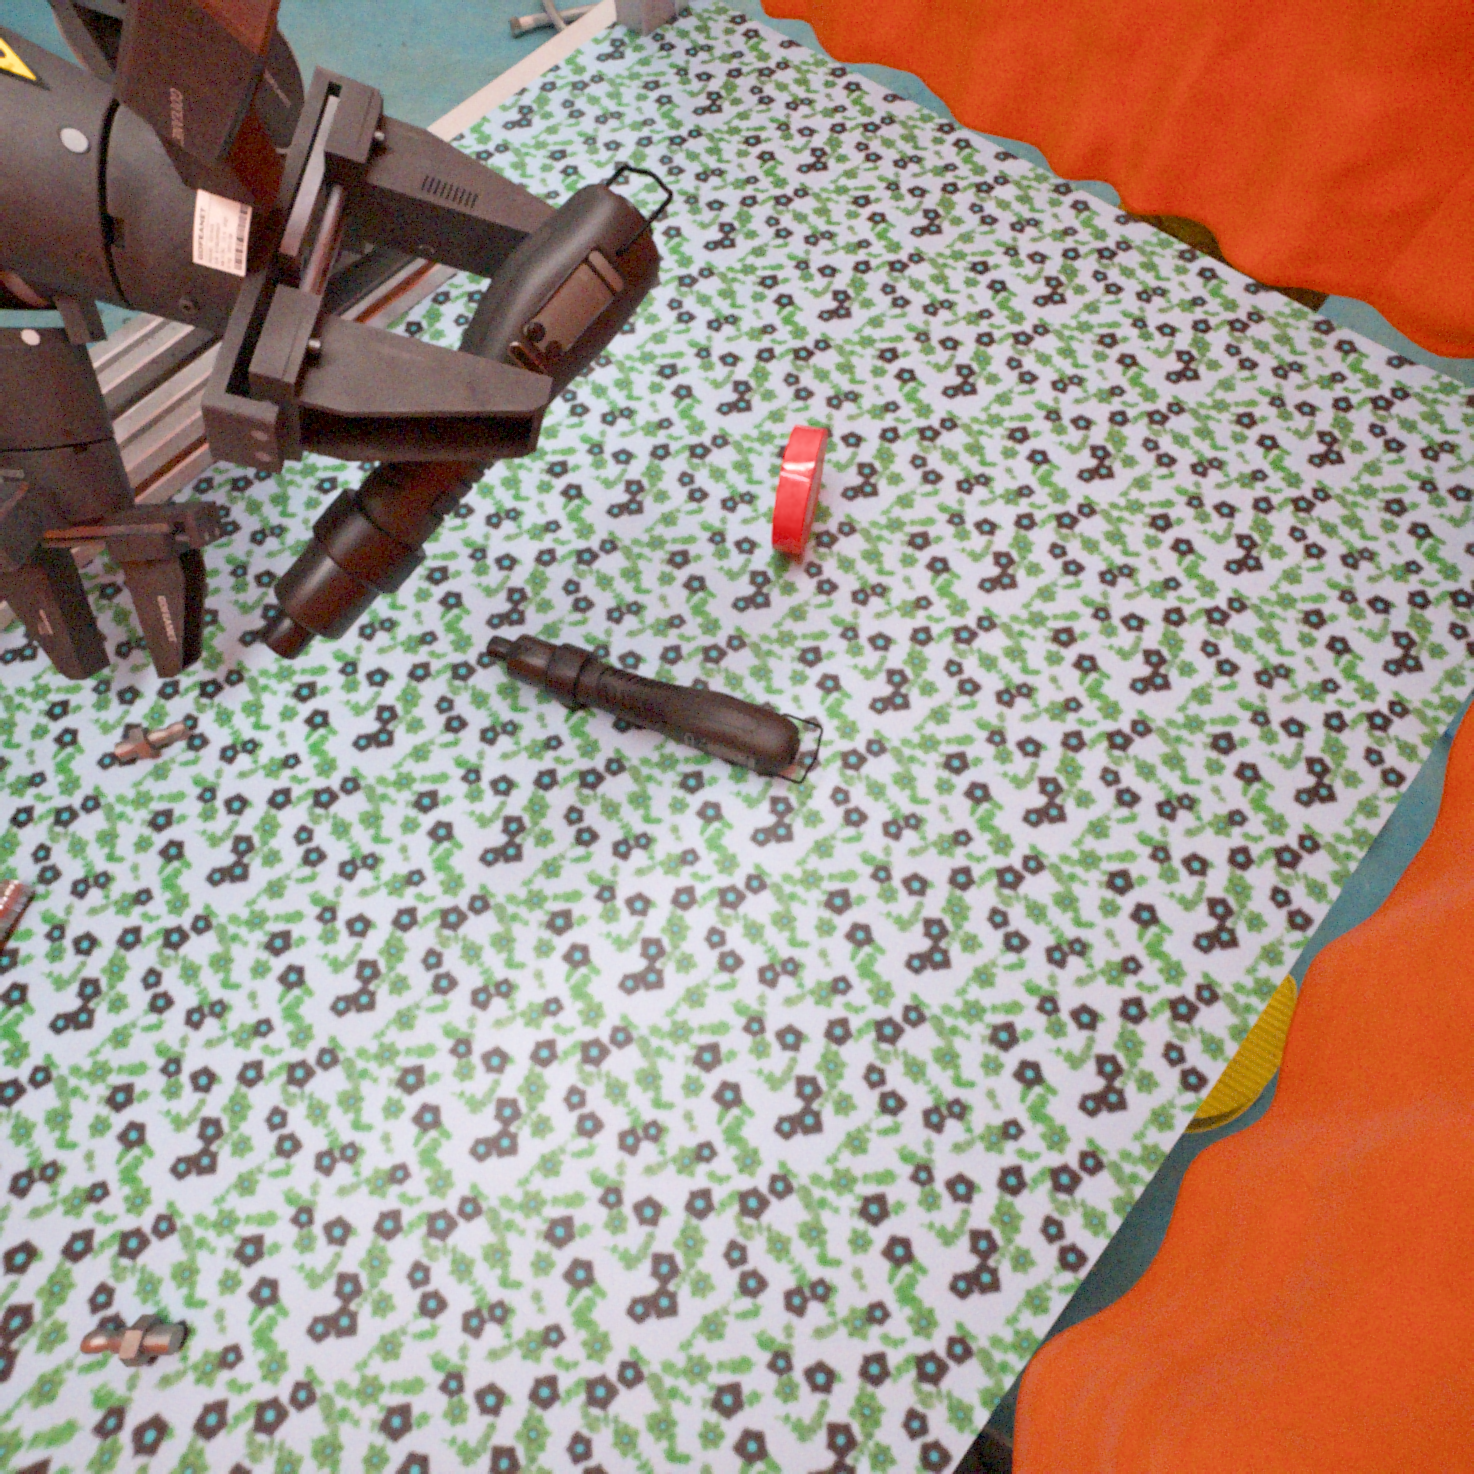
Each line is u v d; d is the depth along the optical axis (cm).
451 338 72.5
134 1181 50.9
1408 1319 29.8
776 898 55.8
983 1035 52.7
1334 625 61.5
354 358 29.6
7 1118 52.3
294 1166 51.0
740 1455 45.6
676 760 59.2
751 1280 48.5
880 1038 52.7
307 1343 47.9
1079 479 66.2
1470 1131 32.3
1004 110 77.3
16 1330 48.6
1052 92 74.6
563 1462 45.7
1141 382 69.3
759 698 60.7
